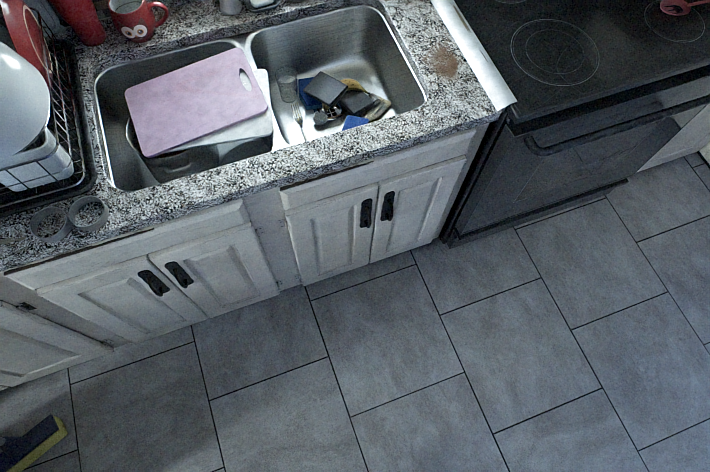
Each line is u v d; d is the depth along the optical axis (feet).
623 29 4.235
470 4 4.320
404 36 4.209
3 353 4.593
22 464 5.257
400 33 4.223
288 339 6.041
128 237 3.637
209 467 5.431
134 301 4.624
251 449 5.516
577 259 6.574
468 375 5.909
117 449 5.484
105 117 4.033
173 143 3.880
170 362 5.893
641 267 6.548
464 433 5.637
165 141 3.893
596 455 5.570
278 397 5.755
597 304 6.318
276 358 5.942
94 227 3.361
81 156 3.524
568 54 4.100
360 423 5.656
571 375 5.938
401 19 4.293
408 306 6.250
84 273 3.933
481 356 6.007
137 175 4.358
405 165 4.155
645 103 4.314
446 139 4.066
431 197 5.024
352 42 4.865
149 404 5.690
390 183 4.357
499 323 6.185
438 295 6.320
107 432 5.555
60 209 3.361
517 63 4.046
